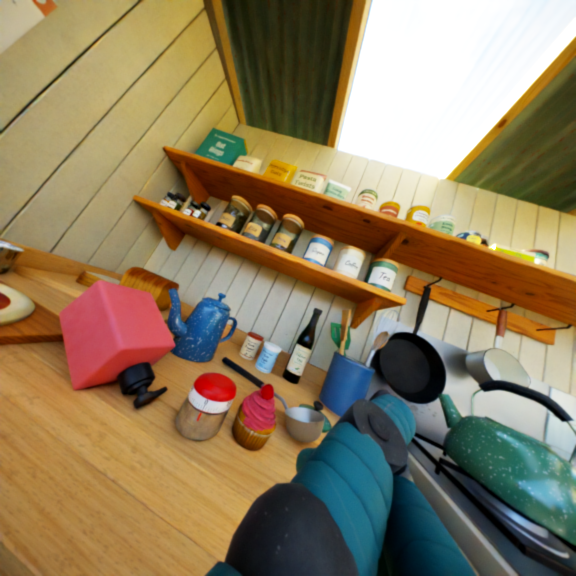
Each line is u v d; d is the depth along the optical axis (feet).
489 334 2.073
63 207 1.634
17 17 1.096
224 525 0.426
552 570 0.626
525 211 2.431
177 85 2.094
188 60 2.093
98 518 0.347
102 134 1.681
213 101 2.602
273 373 1.733
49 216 1.575
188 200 2.867
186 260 2.593
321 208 2.007
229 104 2.881
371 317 2.215
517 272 1.658
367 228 1.992
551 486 0.762
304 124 3.243
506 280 1.815
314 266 1.743
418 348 2.023
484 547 0.652
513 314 2.047
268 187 2.055
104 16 1.410
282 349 2.191
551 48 1.579
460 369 1.995
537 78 1.628
